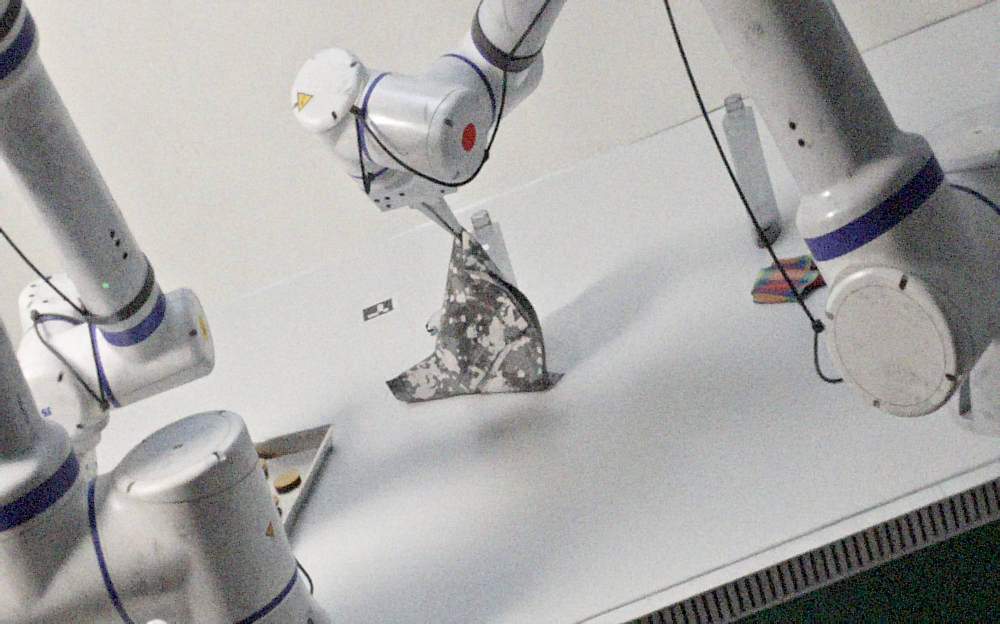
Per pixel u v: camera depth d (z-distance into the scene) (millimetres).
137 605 2504
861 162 2312
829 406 2729
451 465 2945
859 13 3683
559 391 3021
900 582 3330
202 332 2736
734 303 3064
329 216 3704
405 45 3632
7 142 2444
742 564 2500
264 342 3531
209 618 2508
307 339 3481
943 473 2510
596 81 3680
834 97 2302
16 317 3709
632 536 2629
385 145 2692
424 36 3628
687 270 3209
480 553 2719
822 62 2297
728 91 3706
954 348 2295
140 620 2528
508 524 2757
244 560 2498
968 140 2485
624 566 2577
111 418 3484
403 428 3091
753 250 3189
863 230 2308
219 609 2503
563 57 3658
